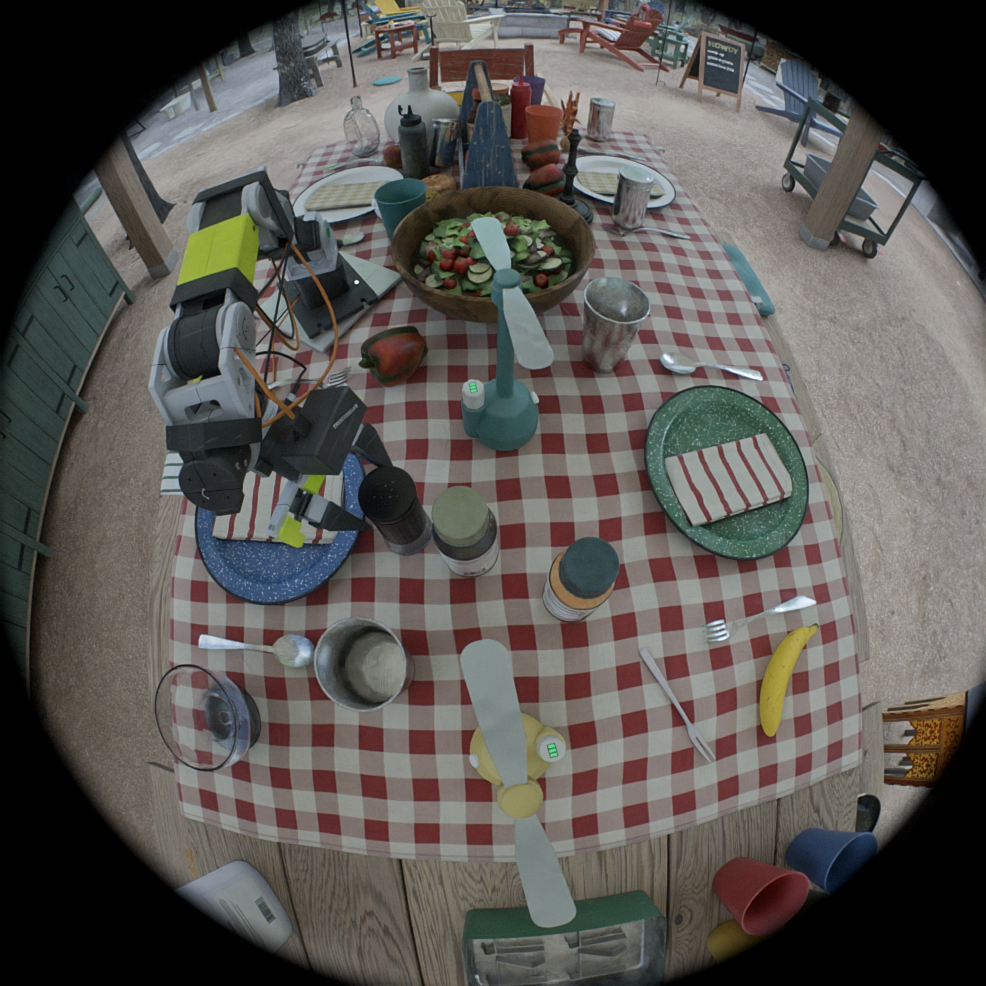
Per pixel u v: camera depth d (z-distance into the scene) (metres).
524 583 0.540
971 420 1.609
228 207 0.322
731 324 0.712
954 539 1.332
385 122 0.835
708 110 2.930
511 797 0.229
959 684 1.071
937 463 1.482
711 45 2.452
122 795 0.913
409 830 0.418
